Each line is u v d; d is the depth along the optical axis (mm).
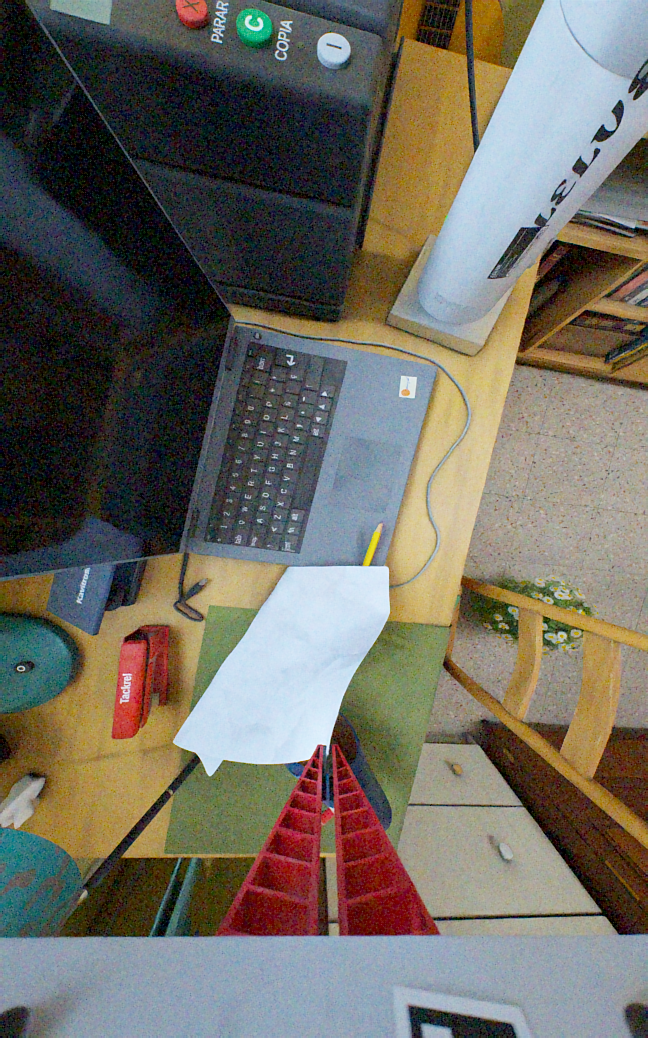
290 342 242
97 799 280
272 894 52
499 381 277
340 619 253
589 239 574
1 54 88
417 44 243
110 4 108
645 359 888
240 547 254
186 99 124
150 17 110
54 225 110
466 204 171
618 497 1111
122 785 281
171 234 158
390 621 289
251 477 248
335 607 259
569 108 121
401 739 299
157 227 150
